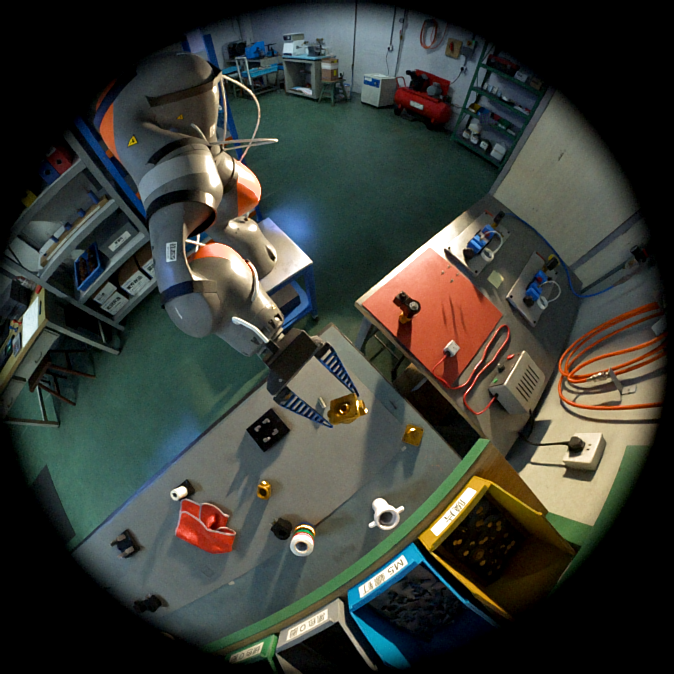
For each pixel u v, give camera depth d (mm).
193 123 283
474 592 154
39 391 1200
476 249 755
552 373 686
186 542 478
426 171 2164
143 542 459
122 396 1378
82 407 1327
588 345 563
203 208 286
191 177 253
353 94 3102
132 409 1351
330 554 489
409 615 207
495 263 788
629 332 385
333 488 552
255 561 473
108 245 1092
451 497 288
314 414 404
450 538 249
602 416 346
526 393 536
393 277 752
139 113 196
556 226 786
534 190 768
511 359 614
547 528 177
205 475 553
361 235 1809
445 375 648
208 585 430
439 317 707
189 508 514
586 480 279
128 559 426
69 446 1205
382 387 641
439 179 2123
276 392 377
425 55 1841
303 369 655
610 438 286
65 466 1140
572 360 580
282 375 297
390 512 478
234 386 1426
